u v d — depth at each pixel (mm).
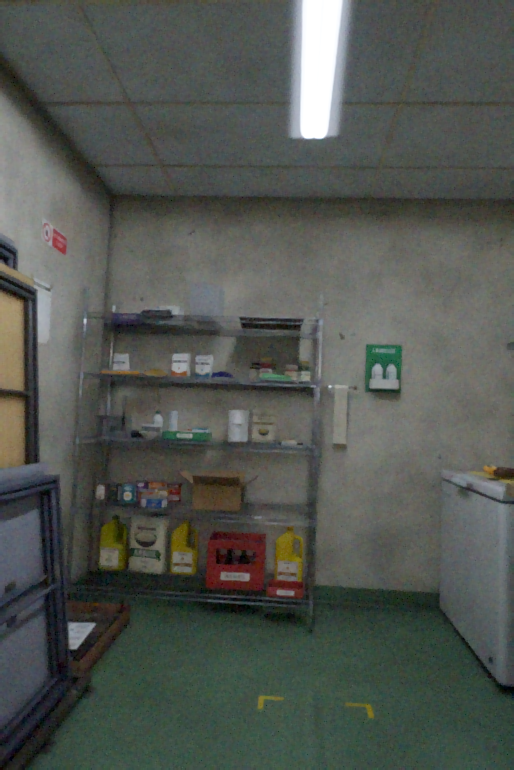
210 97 2457
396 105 2451
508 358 3370
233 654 2559
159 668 2387
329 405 3427
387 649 2691
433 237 3452
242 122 2652
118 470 3492
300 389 3446
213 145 2888
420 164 3001
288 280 3498
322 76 2133
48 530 2091
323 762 1778
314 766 1755
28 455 2121
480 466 3339
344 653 2623
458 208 3453
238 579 3019
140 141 2879
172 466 3470
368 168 3065
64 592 2101
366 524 3362
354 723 2016
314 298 3478
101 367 3545
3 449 1972
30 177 2535
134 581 3102
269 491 3417
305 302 3481
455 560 2952
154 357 3525
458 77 2245
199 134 2782
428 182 3218
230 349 3494
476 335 3393
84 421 3293
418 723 2035
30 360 2148
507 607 2297
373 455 3387
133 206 3602
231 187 3403
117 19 1997
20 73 2342
